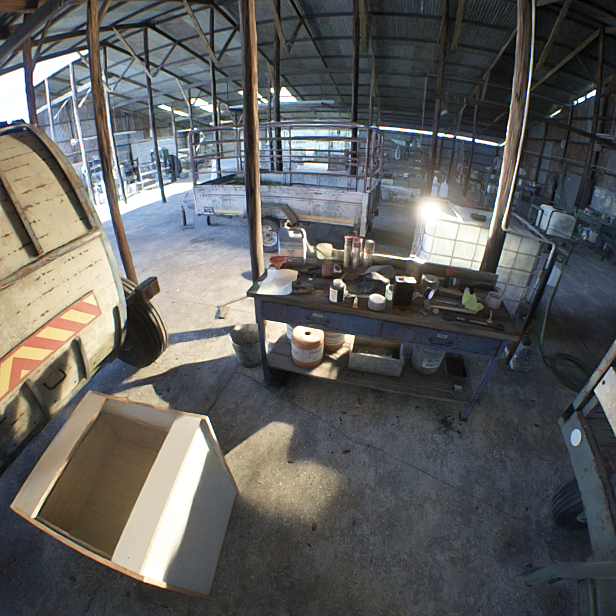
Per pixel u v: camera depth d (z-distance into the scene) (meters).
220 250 4.647
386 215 6.518
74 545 0.554
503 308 1.688
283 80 9.414
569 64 4.524
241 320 3.030
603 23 2.395
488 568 1.073
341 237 5.139
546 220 4.585
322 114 14.156
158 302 3.319
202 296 3.433
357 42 4.512
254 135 1.968
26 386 0.854
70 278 1.005
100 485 1.010
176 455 0.877
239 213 4.480
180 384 2.263
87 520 0.863
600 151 5.324
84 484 0.949
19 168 0.790
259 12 5.288
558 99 6.580
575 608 0.703
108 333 1.328
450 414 2.013
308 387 2.283
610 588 0.364
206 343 2.711
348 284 1.914
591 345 2.586
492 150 13.939
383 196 6.746
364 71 7.915
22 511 0.584
